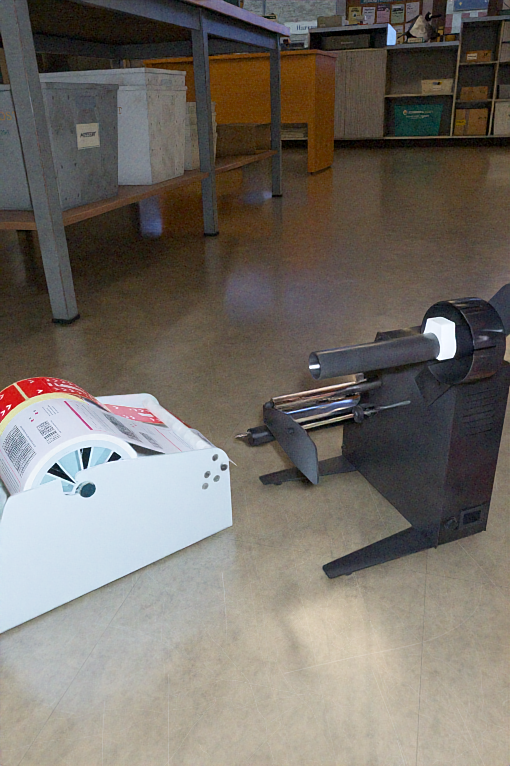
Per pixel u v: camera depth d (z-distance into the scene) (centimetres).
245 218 268.3
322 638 58.1
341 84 595.7
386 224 245.0
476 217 252.3
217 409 102.2
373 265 186.1
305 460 60.7
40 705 52.6
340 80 594.5
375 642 57.5
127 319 146.8
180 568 67.5
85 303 160.0
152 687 53.9
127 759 48.0
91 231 252.3
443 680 53.5
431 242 212.4
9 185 151.5
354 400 72.9
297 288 166.1
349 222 251.5
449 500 65.3
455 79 567.9
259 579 65.6
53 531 59.1
